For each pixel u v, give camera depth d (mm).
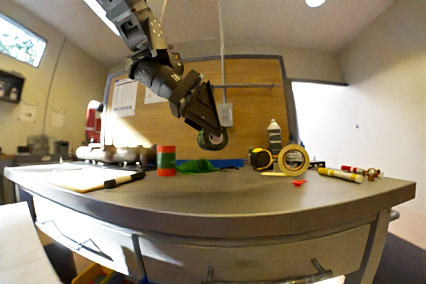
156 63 219
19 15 606
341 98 2215
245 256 169
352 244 150
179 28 1825
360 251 146
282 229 139
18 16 600
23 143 966
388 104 1211
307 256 159
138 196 199
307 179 272
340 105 2270
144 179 325
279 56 697
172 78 221
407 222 673
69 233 202
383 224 143
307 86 3466
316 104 3140
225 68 726
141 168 465
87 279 376
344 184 196
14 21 580
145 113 751
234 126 699
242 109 701
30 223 76
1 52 560
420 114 771
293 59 2168
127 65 2485
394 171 1131
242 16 1616
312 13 1357
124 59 2396
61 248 485
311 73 2119
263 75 704
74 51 1609
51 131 1387
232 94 712
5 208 76
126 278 472
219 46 2313
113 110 778
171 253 180
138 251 195
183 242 183
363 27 1279
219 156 695
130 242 187
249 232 143
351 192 155
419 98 760
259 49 2240
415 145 850
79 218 202
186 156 711
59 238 160
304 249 161
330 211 134
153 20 178
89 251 194
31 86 1021
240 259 170
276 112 684
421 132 772
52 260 418
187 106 219
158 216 154
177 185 281
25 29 745
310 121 3498
